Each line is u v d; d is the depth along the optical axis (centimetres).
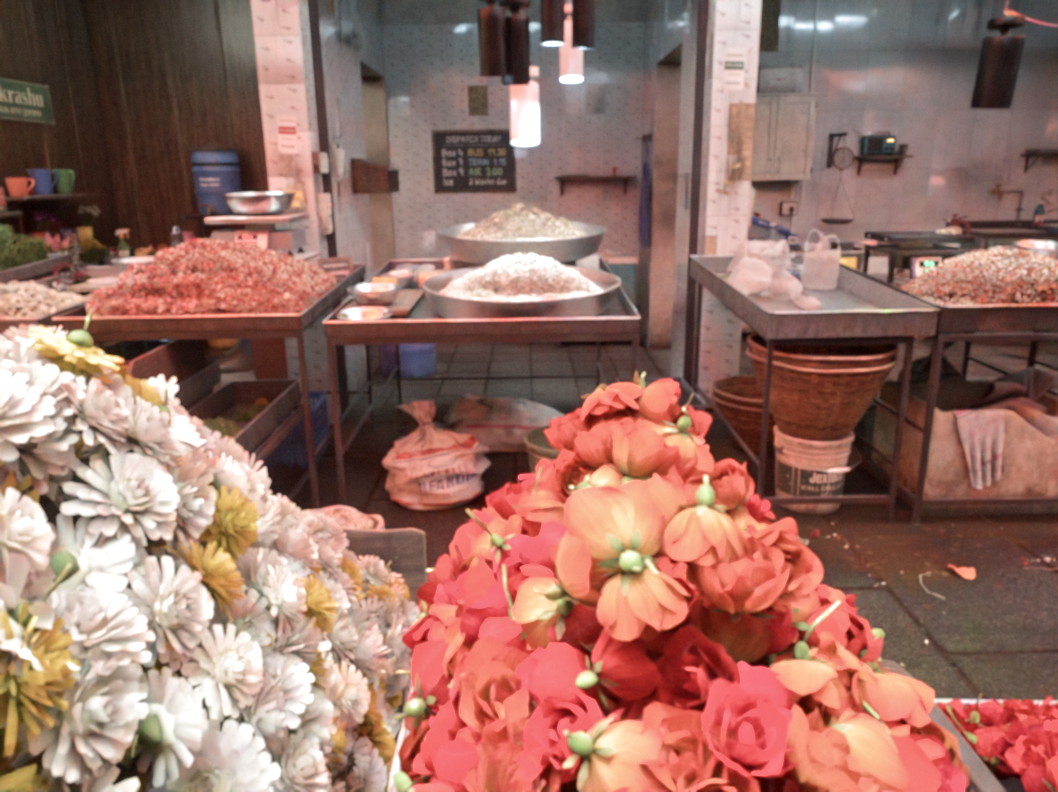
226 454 55.9
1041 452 307.0
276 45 383.7
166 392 40.4
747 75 389.1
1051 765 52.3
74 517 35.3
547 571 37.4
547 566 37.9
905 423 327.8
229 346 636.0
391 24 602.0
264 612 40.8
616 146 627.2
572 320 286.8
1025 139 628.4
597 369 443.6
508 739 30.6
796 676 28.7
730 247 411.8
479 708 32.6
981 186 638.0
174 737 29.3
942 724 61.3
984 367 541.8
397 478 323.5
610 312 322.1
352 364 485.0
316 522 76.6
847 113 621.9
